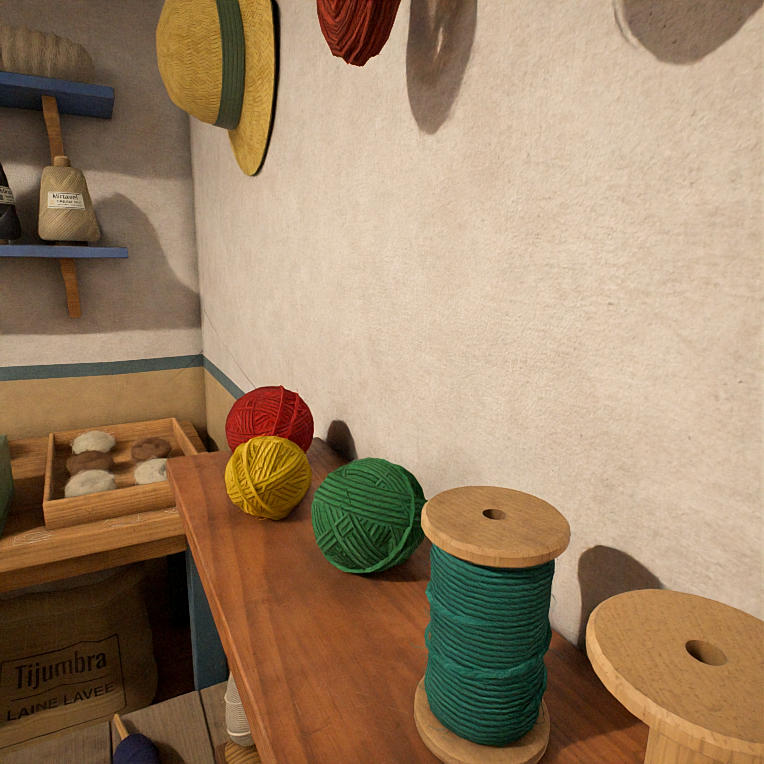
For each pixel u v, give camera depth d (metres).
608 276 0.291
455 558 0.236
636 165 0.270
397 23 0.456
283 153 0.745
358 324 0.578
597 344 0.302
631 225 0.276
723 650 0.165
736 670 0.157
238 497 0.460
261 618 0.349
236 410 0.563
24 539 0.856
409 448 0.504
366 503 0.370
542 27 0.316
